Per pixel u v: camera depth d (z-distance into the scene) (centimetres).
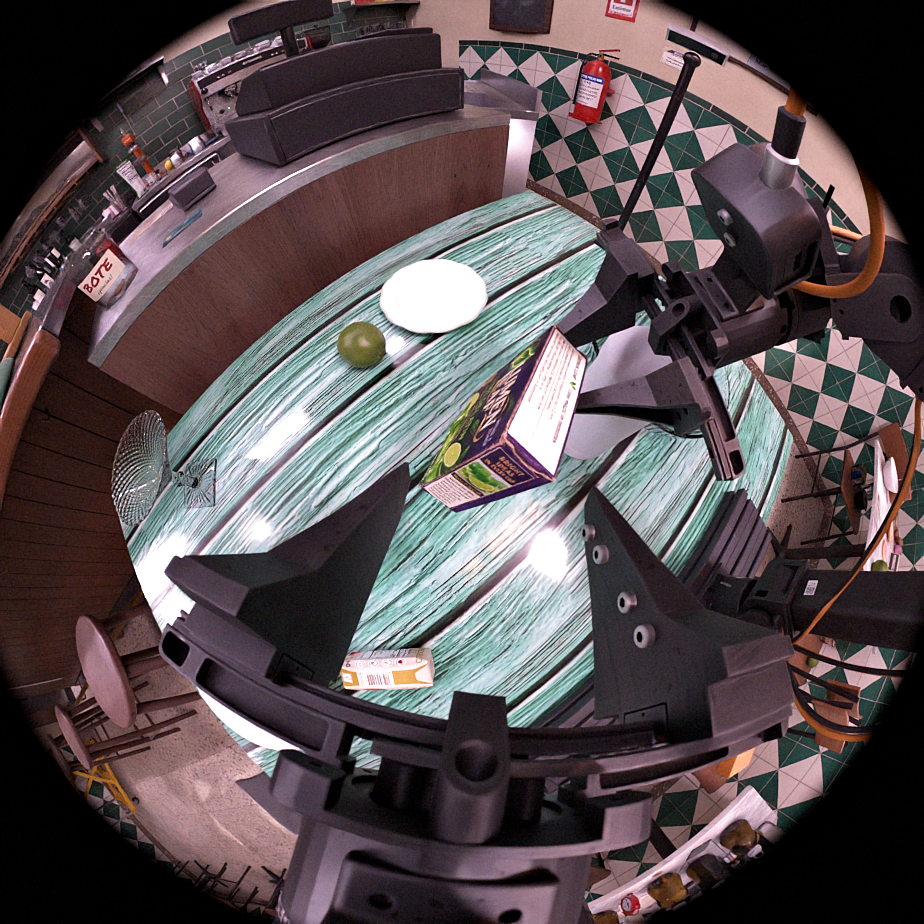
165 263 22.9
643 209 114.8
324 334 41.8
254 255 33.5
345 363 40.4
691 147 60.6
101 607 71.7
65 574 45.1
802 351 82.3
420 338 41.1
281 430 38.1
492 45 62.3
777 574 17.2
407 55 18.5
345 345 35.0
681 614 5.0
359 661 27.3
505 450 9.8
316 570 6.2
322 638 6.7
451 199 49.2
